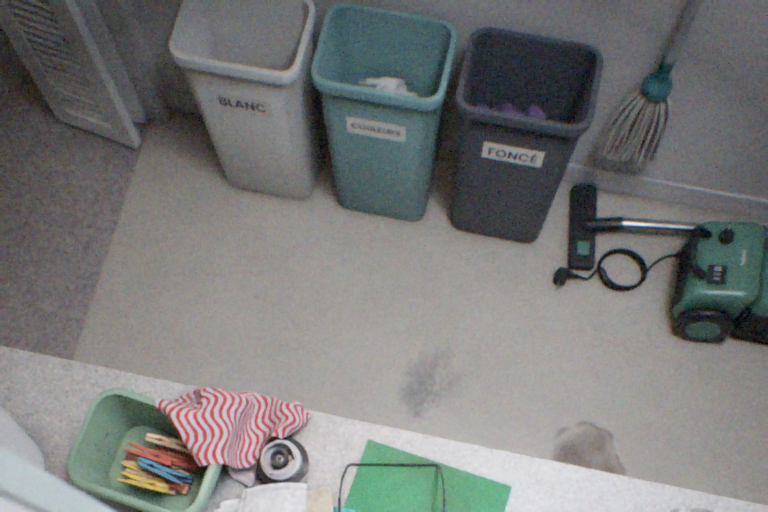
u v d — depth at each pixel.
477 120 1.665
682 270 1.954
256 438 1.054
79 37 1.811
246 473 1.053
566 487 1.049
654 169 2.048
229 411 0.996
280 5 1.744
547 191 1.875
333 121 1.795
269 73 1.674
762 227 1.890
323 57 1.710
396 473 1.054
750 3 1.532
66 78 2.016
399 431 1.071
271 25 1.804
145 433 1.073
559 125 1.634
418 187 1.980
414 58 1.804
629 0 1.584
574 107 1.827
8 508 0.325
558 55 1.707
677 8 1.578
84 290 2.117
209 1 1.776
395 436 1.069
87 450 0.999
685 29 1.547
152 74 2.081
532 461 1.058
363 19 1.730
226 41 1.882
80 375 1.097
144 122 2.215
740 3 1.536
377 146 1.849
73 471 0.971
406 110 1.702
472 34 1.688
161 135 2.221
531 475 1.054
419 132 1.765
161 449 1.045
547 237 2.130
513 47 1.713
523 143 1.723
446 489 1.048
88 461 1.008
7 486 0.324
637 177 2.083
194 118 2.232
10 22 1.865
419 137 1.783
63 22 1.782
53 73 2.019
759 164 1.947
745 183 2.023
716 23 1.591
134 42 1.952
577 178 2.136
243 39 1.864
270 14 1.774
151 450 1.022
